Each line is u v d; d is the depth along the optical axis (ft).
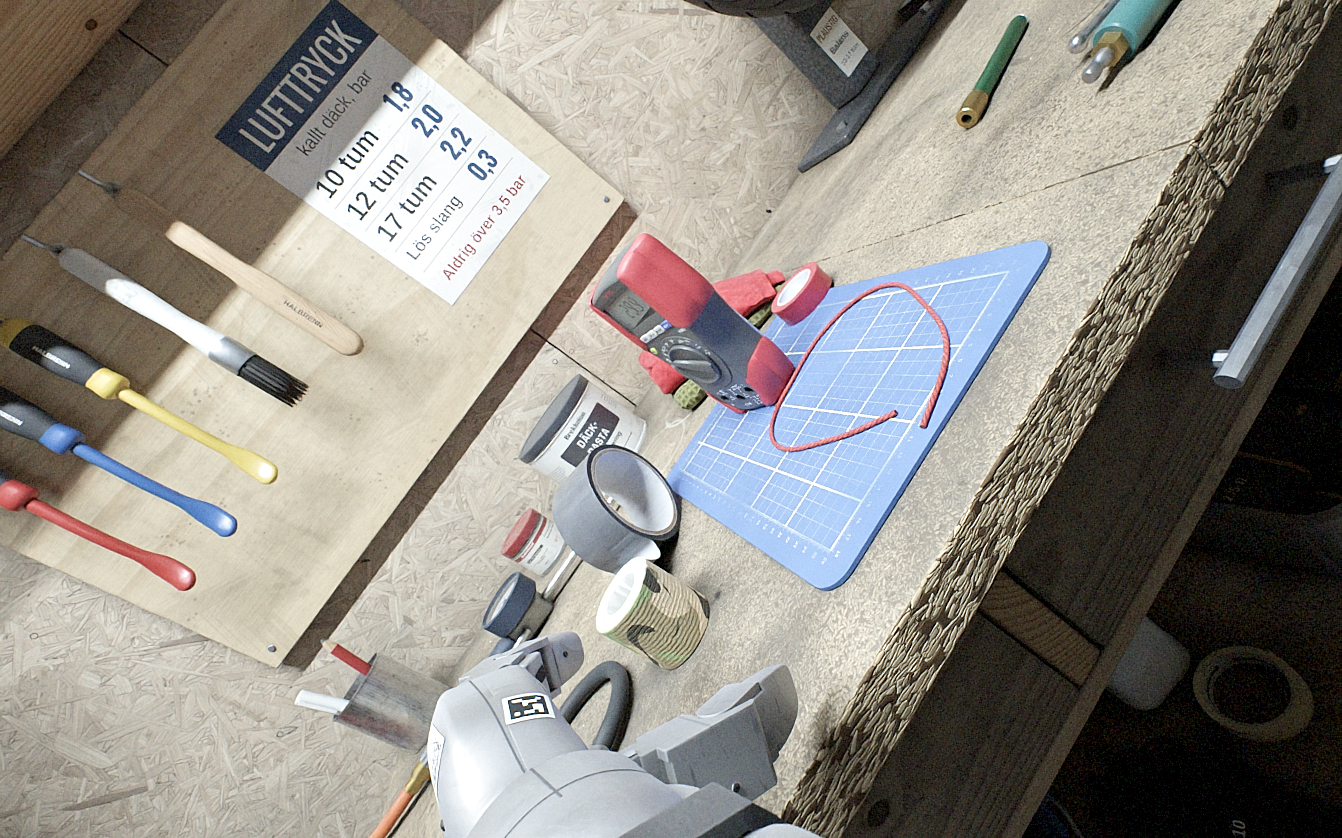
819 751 0.801
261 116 2.224
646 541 1.469
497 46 2.503
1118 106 1.125
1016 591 1.038
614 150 2.691
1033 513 0.883
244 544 2.329
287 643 2.406
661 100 2.738
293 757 2.497
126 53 2.128
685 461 1.817
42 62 1.946
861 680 0.814
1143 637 2.265
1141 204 0.922
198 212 2.191
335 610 2.498
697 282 1.397
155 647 2.311
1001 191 1.286
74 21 1.951
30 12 1.814
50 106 2.076
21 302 2.058
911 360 1.154
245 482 2.312
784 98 2.925
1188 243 0.934
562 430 2.219
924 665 0.842
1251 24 0.965
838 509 1.058
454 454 2.591
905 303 1.306
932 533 0.864
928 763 0.997
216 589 2.313
